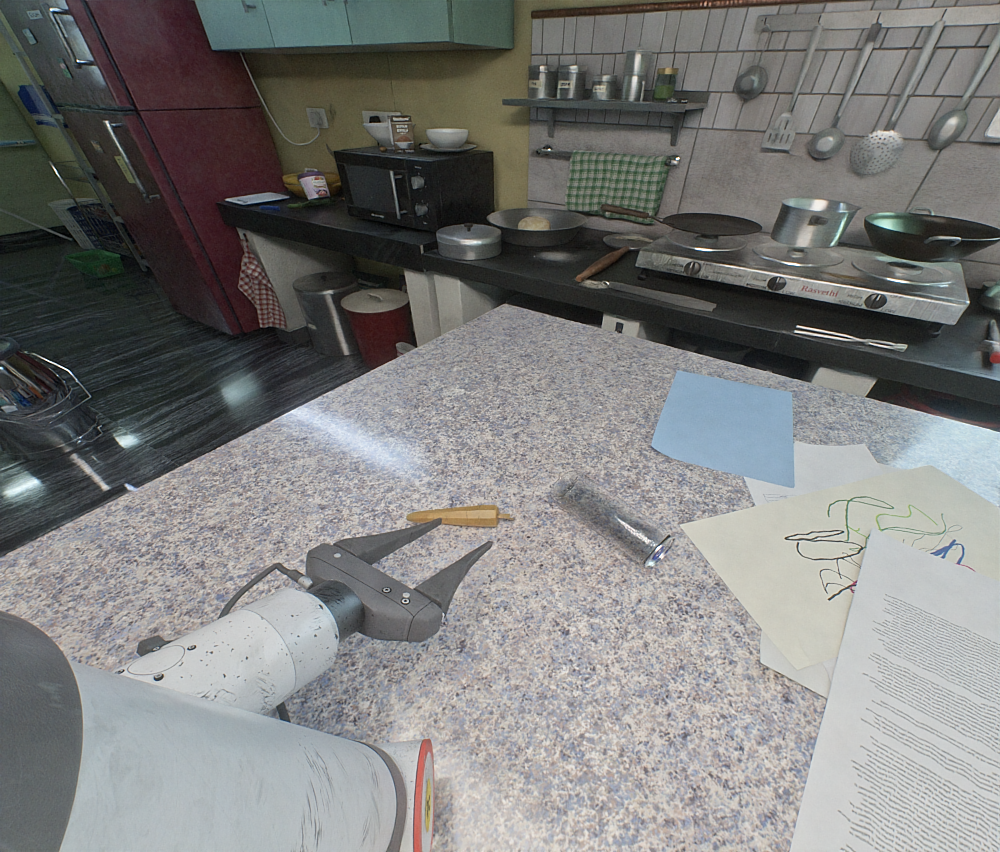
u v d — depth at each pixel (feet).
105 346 8.215
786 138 4.122
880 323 3.528
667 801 1.229
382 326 6.934
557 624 1.629
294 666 1.020
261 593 1.715
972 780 1.271
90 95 6.053
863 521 2.024
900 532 1.975
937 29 3.326
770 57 3.961
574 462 2.327
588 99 4.895
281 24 5.197
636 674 1.493
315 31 5.020
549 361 3.171
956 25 3.334
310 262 7.916
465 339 3.430
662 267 4.028
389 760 0.888
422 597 1.305
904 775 1.279
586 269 4.251
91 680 0.272
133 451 5.910
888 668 1.512
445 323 5.445
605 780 1.265
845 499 2.131
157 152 6.392
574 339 3.449
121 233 10.537
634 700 1.430
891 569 1.819
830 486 2.201
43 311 9.415
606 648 1.561
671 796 1.238
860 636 1.595
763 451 2.408
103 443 6.033
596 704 1.420
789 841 1.167
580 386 2.913
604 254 4.887
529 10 4.722
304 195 7.036
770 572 1.808
